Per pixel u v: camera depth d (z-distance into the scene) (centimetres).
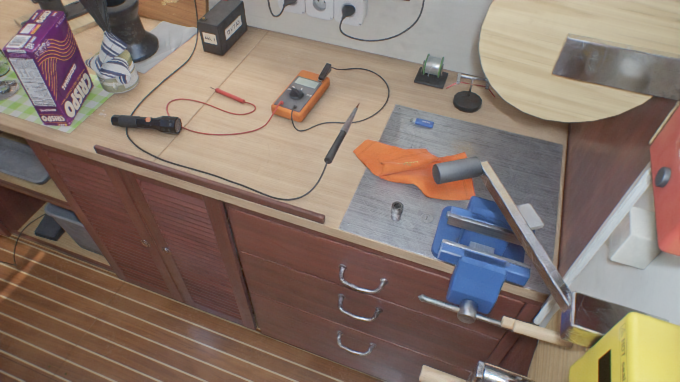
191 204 114.5
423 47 127.5
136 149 108.0
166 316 174.9
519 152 108.6
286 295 130.6
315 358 165.3
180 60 131.1
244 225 110.7
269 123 114.4
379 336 128.1
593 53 53.0
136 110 116.9
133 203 124.1
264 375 161.2
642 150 65.1
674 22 50.7
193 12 138.5
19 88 121.3
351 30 131.7
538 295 85.8
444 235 91.4
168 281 156.9
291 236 106.6
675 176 34.4
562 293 45.5
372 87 124.1
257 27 142.7
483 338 108.6
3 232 182.7
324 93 122.2
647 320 37.1
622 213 48.4
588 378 41.8
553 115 63.9
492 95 122.6
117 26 122.8
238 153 107.5
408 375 140.4
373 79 126.4
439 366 128.1
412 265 97.5
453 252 75.7
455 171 55.7
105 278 184.9
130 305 177.6
